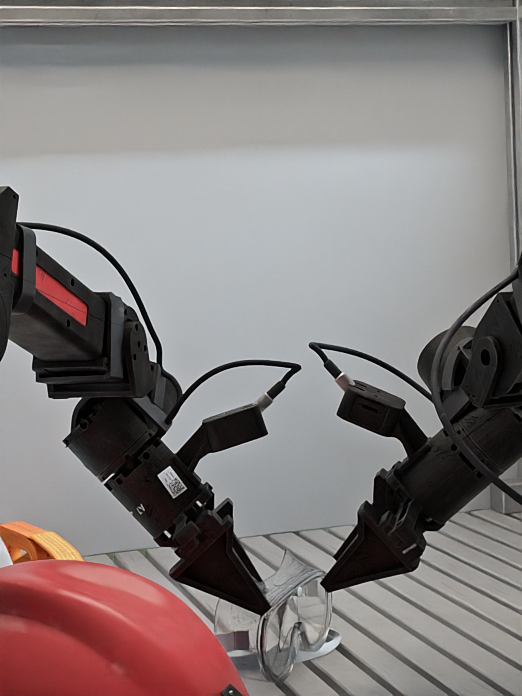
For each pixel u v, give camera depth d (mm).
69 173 1508
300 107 1583
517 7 1613
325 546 1528
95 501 1539
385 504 1131
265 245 1580
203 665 783
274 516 1604
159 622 790
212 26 1544
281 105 1576
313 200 1594
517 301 971
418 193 1633
